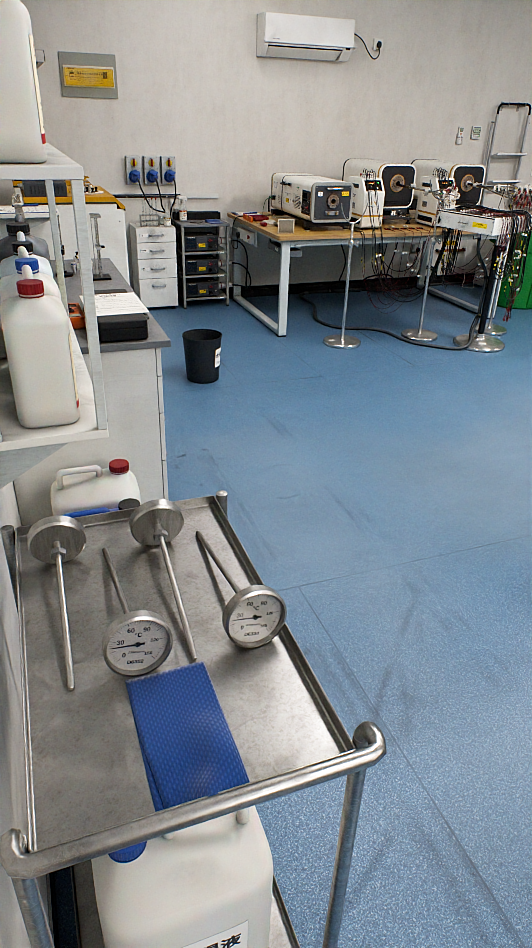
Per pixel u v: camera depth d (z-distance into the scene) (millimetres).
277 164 5780
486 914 1422
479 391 4187
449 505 2933
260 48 5198
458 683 2005
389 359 4695
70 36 4818
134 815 745
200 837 1070
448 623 2243
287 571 2474
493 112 6259
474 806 1646
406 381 4310
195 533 1249
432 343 5062
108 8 4818
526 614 2296
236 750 815
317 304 6018
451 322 5606
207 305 5876
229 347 4834
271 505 2890
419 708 1915
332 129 5803
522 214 4388
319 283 6458
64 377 1266
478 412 3883
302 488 3030
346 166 5588
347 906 1429
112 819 740
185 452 3318
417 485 3086
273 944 1227
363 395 4070
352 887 1464
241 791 701
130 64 5034
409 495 3001
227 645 988
